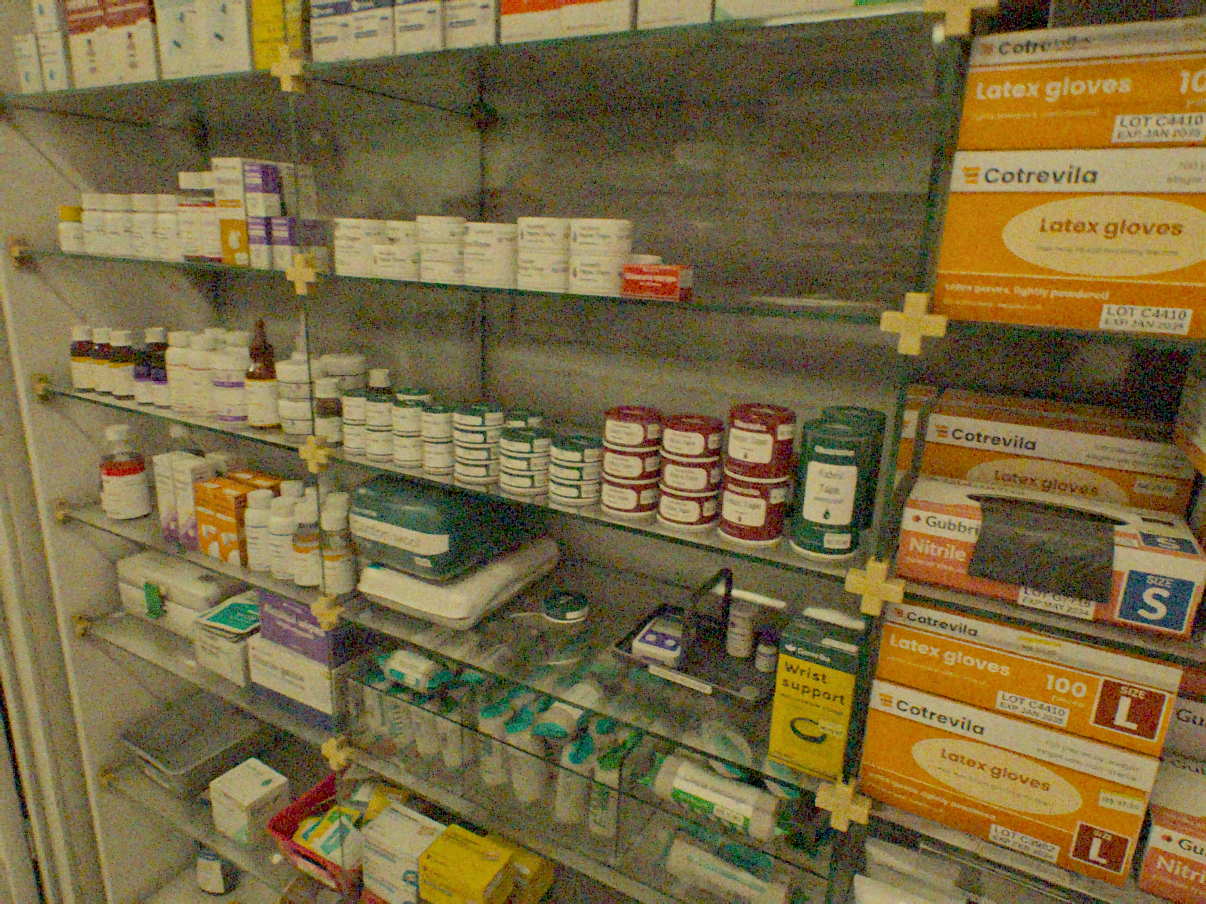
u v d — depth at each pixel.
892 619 0.601
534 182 1.004
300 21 0.769
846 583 0.588
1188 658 0.611
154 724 1.382
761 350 0.904
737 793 0.749
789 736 0.671
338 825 1.127
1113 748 0.542
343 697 1.008
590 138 0.951
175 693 1.440
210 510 1.039
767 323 0.893
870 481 0.670
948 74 0.749
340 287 1.221
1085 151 0.473
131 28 0.894
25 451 1.200
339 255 0.815
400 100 1.082
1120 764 0.541
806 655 0.646
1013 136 0.493
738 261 0.894
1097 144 0.473
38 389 1.139
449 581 0.886
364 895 1.054
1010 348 0.775
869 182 0.806
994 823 0.594
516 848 1.106
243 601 1.162
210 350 0.995
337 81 0.830
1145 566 0.510
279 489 1.066
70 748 1.338
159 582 1.223
